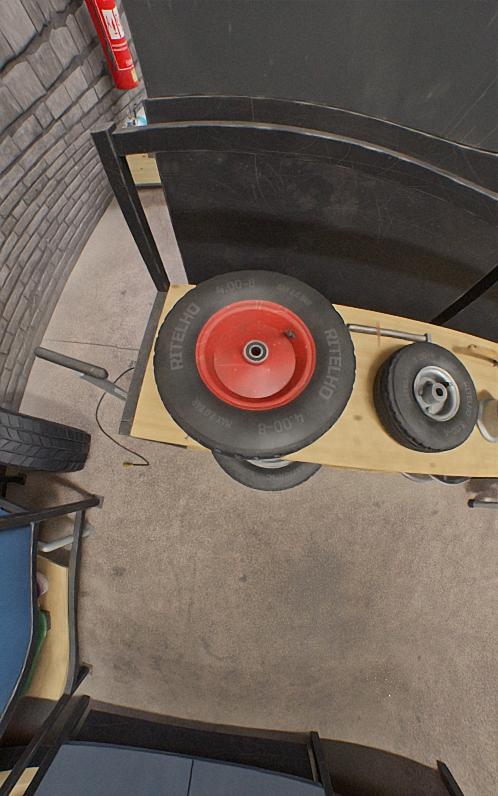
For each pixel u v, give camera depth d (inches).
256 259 23.62
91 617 34.58
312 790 24.51
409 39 7.44
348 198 15.89
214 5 7.32
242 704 30.67
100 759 24.39
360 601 37.00
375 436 20.16
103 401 45.04
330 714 30.07
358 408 20.74
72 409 44.45
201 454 43.13
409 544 39.65
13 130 26.78
